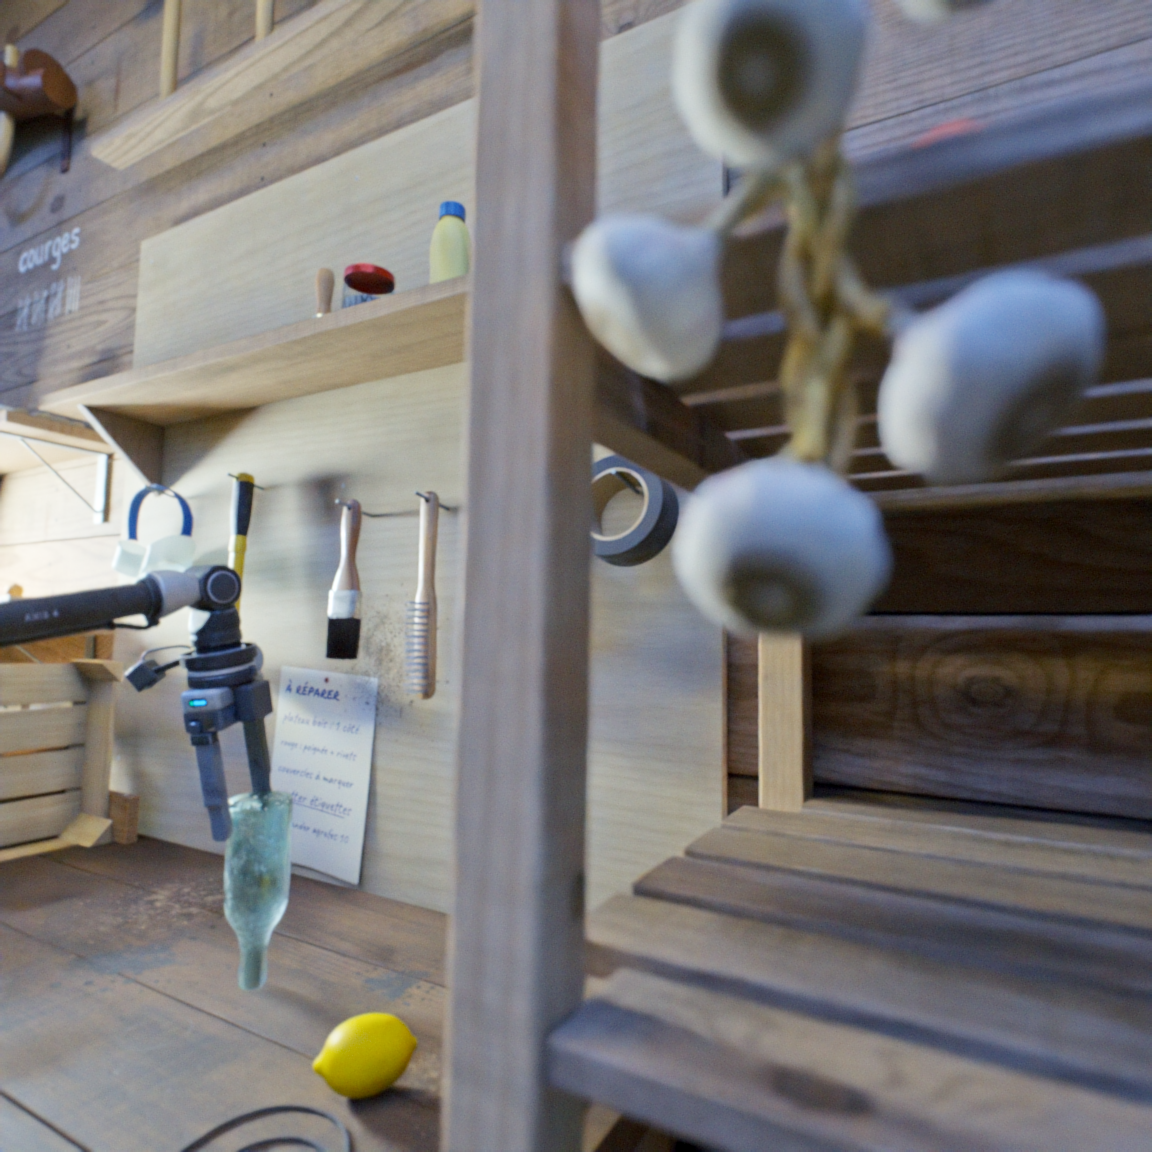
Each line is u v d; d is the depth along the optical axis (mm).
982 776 673
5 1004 678
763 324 351
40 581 1546
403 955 795
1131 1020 299
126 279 1474
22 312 1686
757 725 779
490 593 304
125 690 1306
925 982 329
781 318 347
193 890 982
